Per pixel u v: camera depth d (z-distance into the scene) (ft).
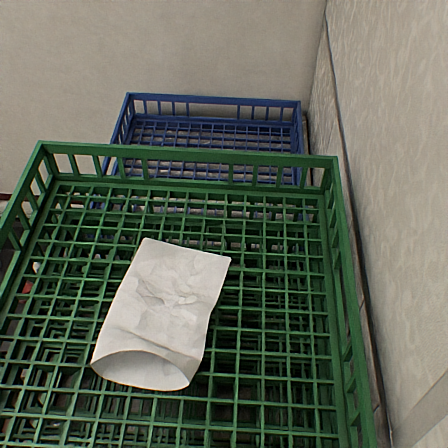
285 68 4.421
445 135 1.472
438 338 1.438
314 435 1.906
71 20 4.189
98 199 2.733
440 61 1.542
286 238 2.556
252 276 3.458
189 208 3.929
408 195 1.764
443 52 1.523
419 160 1.675
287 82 4.533
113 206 4.006
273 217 2.953
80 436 2.471
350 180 2.685
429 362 1.493
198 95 4.704
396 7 2.040
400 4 1.988
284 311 2.268
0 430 2.232
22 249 2.440
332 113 3.389
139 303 2.240
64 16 4.165
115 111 4.913
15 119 5.071
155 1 4.016
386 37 2.163
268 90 4.612
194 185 2.779
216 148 4.506
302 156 2.572
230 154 2.581
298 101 4.446
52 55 4.463
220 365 2.763
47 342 2.163
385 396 1.892
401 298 1.776
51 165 2.725
